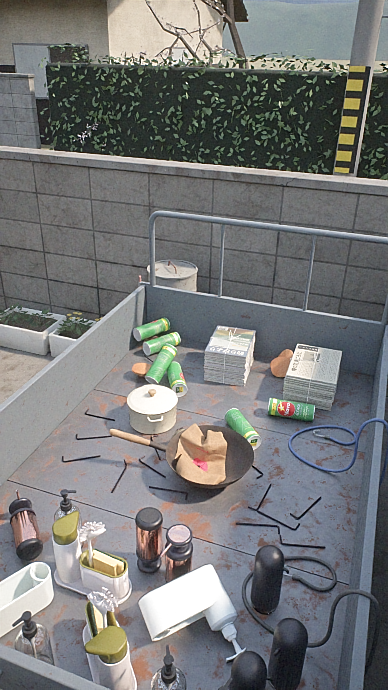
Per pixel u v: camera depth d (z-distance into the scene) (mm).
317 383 2108
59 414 2028
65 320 3731
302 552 1539
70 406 2098
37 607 1347
